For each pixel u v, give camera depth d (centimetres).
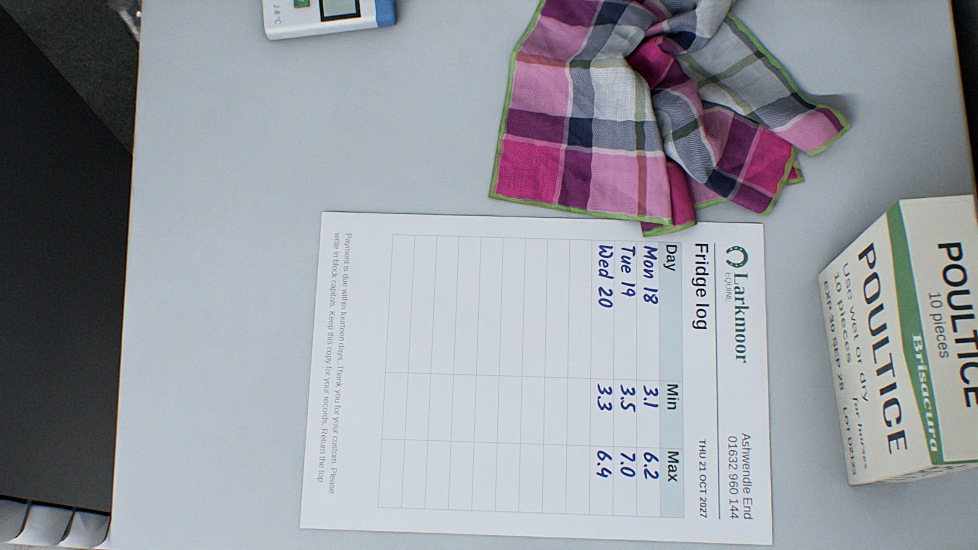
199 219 78.3
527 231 77.4
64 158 110.1
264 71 80.9
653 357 75.0
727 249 76.7
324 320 76.2
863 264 67.0
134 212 78.5
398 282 76.7
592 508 72.7
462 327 75.8
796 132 77.2
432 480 73.4
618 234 77.2
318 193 78.5
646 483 73.0
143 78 81.0
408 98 80.1
